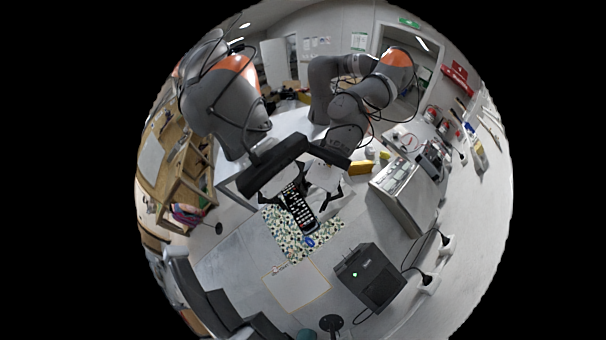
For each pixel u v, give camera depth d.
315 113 0.683
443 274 0.173
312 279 0.356
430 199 0.386
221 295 0.068
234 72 0.085
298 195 0.312
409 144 0.671
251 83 0.123
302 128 0.719
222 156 0.634
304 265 0.379
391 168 0.513
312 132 0.700
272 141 0.208
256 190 0.148
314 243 0.409
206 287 0.252
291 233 0.428
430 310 0.104
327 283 0.350
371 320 0.243
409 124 0.802
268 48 1.715
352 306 0.303
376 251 0.285
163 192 0.454
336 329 0.247
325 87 0.513
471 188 0.249
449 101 0.616
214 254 0.351
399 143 0.664
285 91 2.499
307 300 0.316
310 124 0.738
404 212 0.387
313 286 0.344
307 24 0.930
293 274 0.361
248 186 0.135
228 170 0.580
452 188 0.450
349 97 0.262
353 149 0.340
